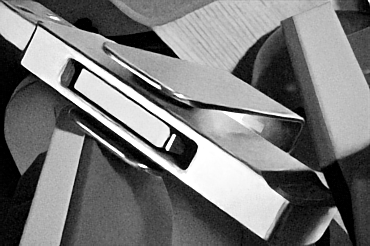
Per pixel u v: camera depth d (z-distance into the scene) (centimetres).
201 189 8.3
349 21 46.0
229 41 52.0
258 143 9.3
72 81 9.7
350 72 7.9
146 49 153.8
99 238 8.1
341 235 228.6
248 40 51.6
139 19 42.3
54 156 9.2
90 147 9.0
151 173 8.9
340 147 6.9
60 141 9.5
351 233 7.2
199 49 53.2
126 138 8.8
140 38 155.5
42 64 9.5
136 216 9.6
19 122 118.6
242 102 10.2
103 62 9.2
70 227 7.7
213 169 8.2
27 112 117.7
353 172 6.9
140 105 8.9
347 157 6.8
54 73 9.4
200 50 53.3
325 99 7.7
